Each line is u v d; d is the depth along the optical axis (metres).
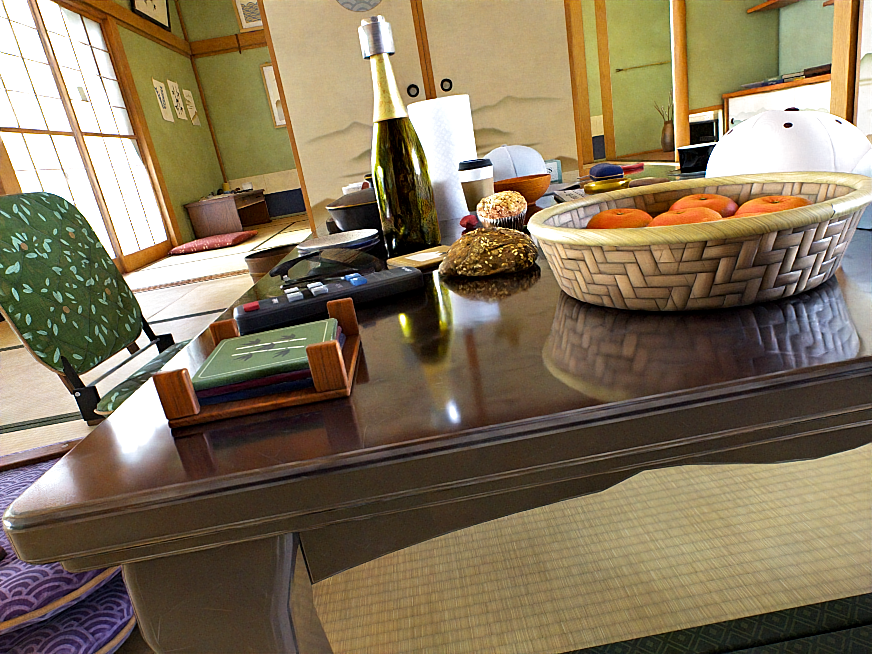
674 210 0.516
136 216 4.389
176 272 3.660
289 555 0.333
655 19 6.406
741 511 0.683
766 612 0.545
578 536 0.689
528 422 0.284
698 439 0.291
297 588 0.368
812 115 0.646
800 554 0.605
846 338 0.313
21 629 0.596
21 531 0.277
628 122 6.718
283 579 0.335
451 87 2.957
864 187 0.374
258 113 6.396
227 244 4.566
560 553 0.666
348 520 0.304
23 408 1.521
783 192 0.502
